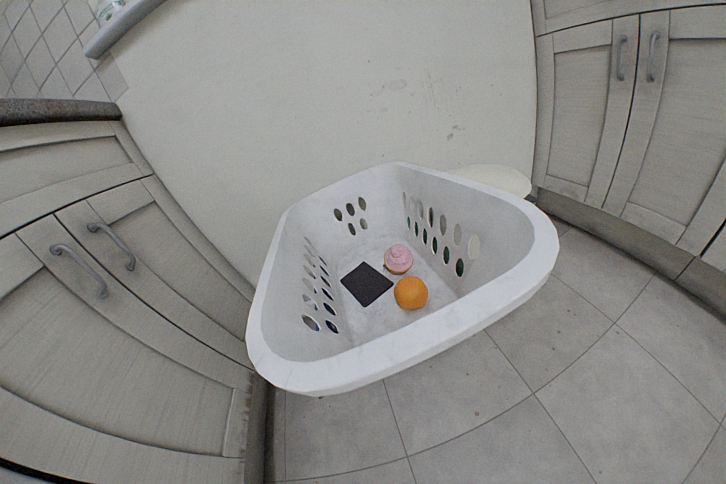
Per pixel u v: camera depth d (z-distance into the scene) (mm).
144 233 289
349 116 404
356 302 362
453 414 329
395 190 427
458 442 282
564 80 335
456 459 258
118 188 242
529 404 277
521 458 211
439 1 277
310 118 388
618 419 160
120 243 210
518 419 266
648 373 171
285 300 204
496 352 393
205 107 315
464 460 251
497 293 97
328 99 374
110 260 203
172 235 362
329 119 398
